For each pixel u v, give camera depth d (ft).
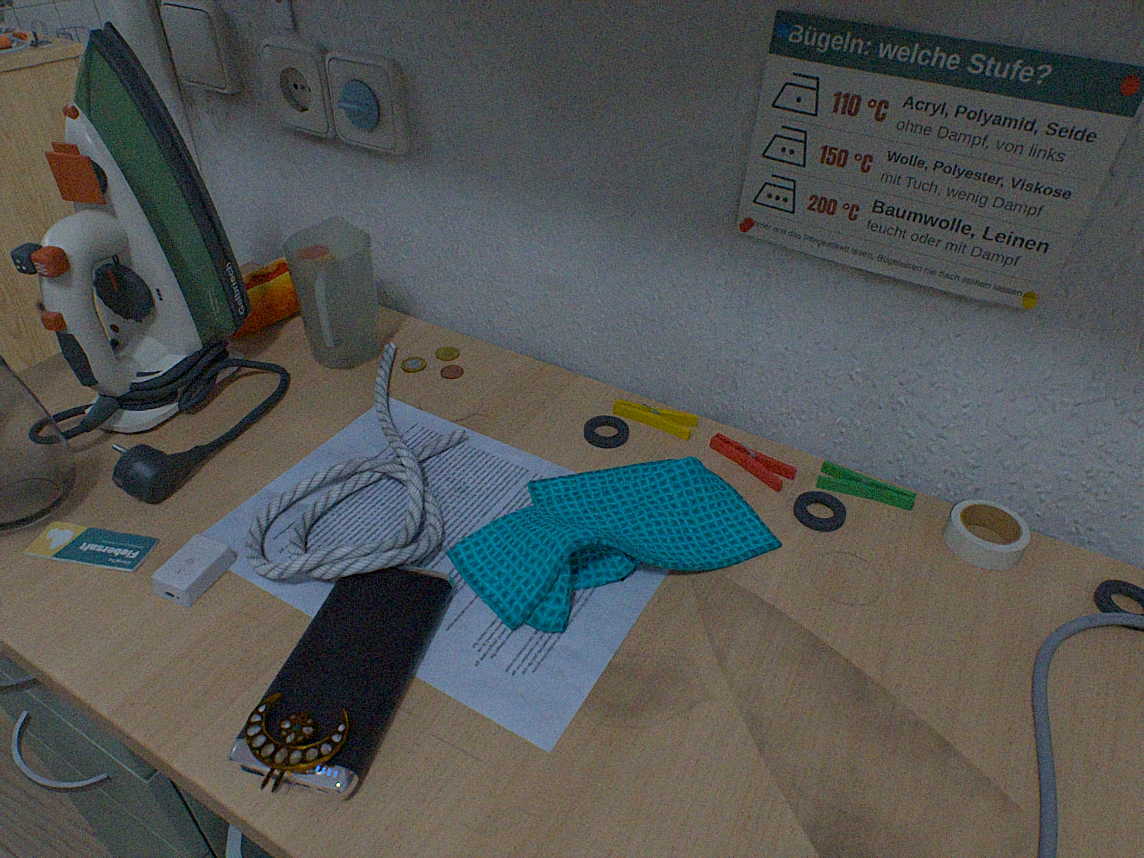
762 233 1.889
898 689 1.538
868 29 1.556
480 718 1.471
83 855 4.008
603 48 1.867
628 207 2.059
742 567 1.781
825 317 1.939
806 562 1.797
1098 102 1.430
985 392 1.833
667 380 2.296
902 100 1.587
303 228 2.770
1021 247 1.618
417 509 1.834
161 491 1.883
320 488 1.955
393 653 1.518
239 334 2.467
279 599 1.682
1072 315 1.652
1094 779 1.401
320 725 1.398
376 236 2.602
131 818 2.467
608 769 1.397
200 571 1.676
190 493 1.935
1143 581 1.772
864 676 1.560
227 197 2.897
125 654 1.565
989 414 1.856
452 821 1.320
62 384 2.285
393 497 1.934
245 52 2.467
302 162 2.596
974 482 1.968
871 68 1.585
